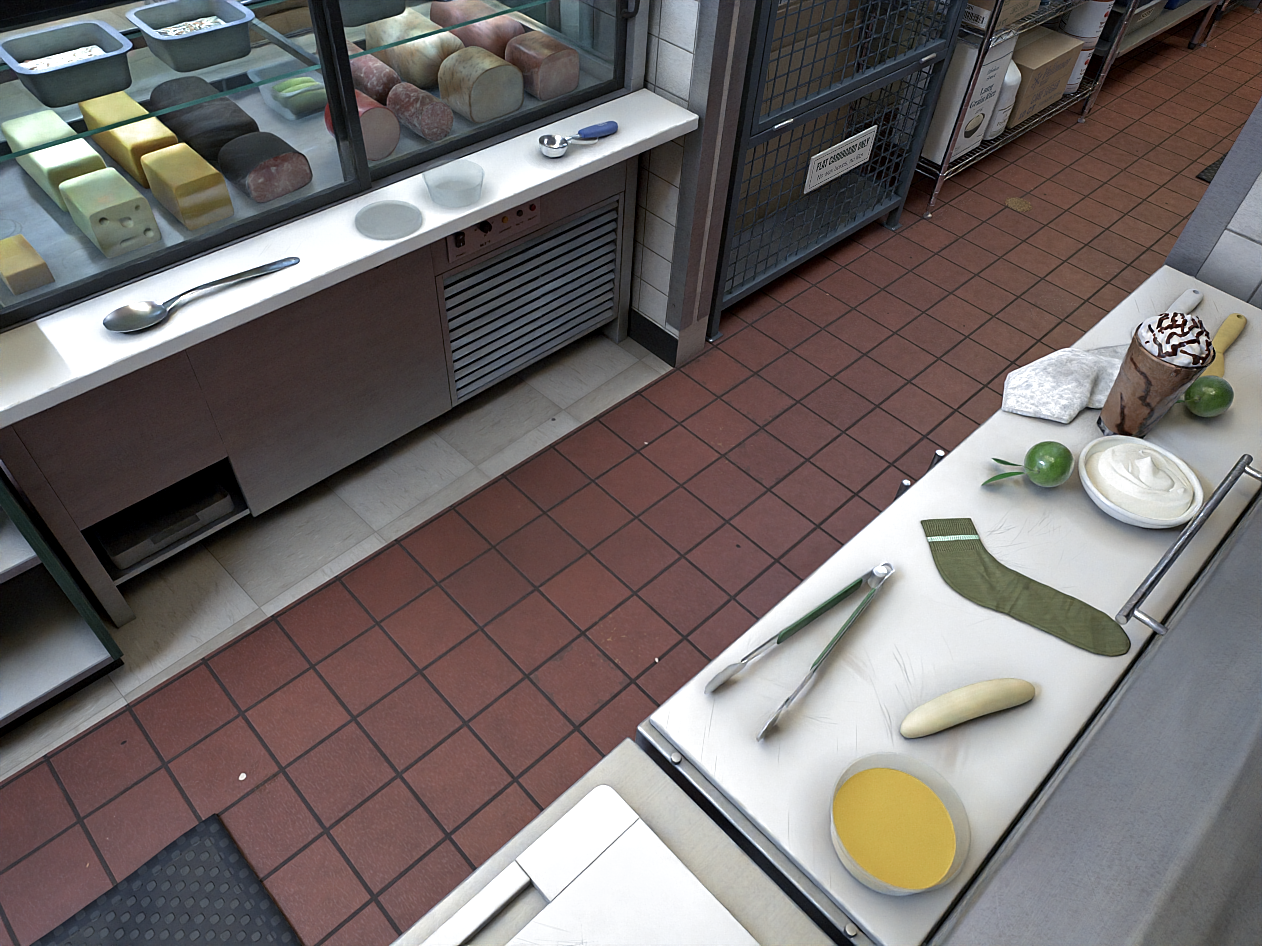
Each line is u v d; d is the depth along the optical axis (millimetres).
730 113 2049
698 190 2133
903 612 926
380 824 1633
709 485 2242
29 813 1612
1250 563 903
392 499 2157
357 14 1632
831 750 818
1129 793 715
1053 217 3212
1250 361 1244
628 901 709
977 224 3152
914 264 2960
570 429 2351
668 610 1983
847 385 2529
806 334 2676
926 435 2407
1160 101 3932
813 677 869
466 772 1708
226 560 2010
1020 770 815
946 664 887
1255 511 978
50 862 1558
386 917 1527
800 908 725
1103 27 3661
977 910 672
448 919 694
